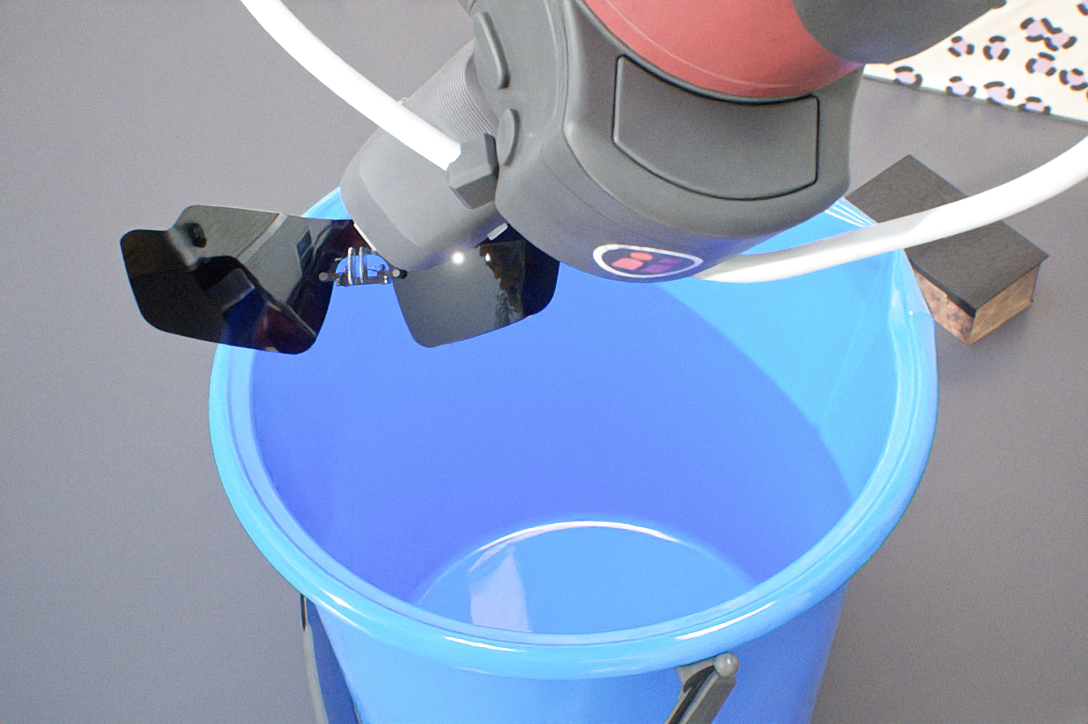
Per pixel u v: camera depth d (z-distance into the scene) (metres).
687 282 0.732
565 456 0.836
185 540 0.884
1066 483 0.880
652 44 0.302
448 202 0.399
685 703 0.535
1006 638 0.819
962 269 0.938
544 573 0.850
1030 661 0.809
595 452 0.834
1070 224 1.011
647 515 0.862
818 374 0.702
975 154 1.058
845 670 0.811
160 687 0.824
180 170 1.087
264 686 0.821
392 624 0.530
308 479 0.691
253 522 0.562
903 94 1.102
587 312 0.762
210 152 1.097
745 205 0.312
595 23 0.308
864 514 0.552
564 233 0.335
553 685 0.558
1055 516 0.866
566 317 0.765
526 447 0.826
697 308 0.740
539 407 0.807
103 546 0.884
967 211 0.332
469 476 0.823
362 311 0.702
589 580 0.845
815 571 0.535
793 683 0.633
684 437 0.806
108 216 1.060
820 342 0.691
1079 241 1.001
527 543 0.863
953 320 0.948
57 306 1.008
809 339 0.694
